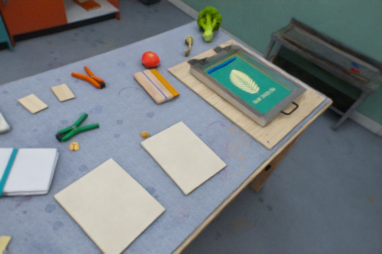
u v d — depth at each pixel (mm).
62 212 814
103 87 1172
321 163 2317
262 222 1877
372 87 2240
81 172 903
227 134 1126
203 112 1184
